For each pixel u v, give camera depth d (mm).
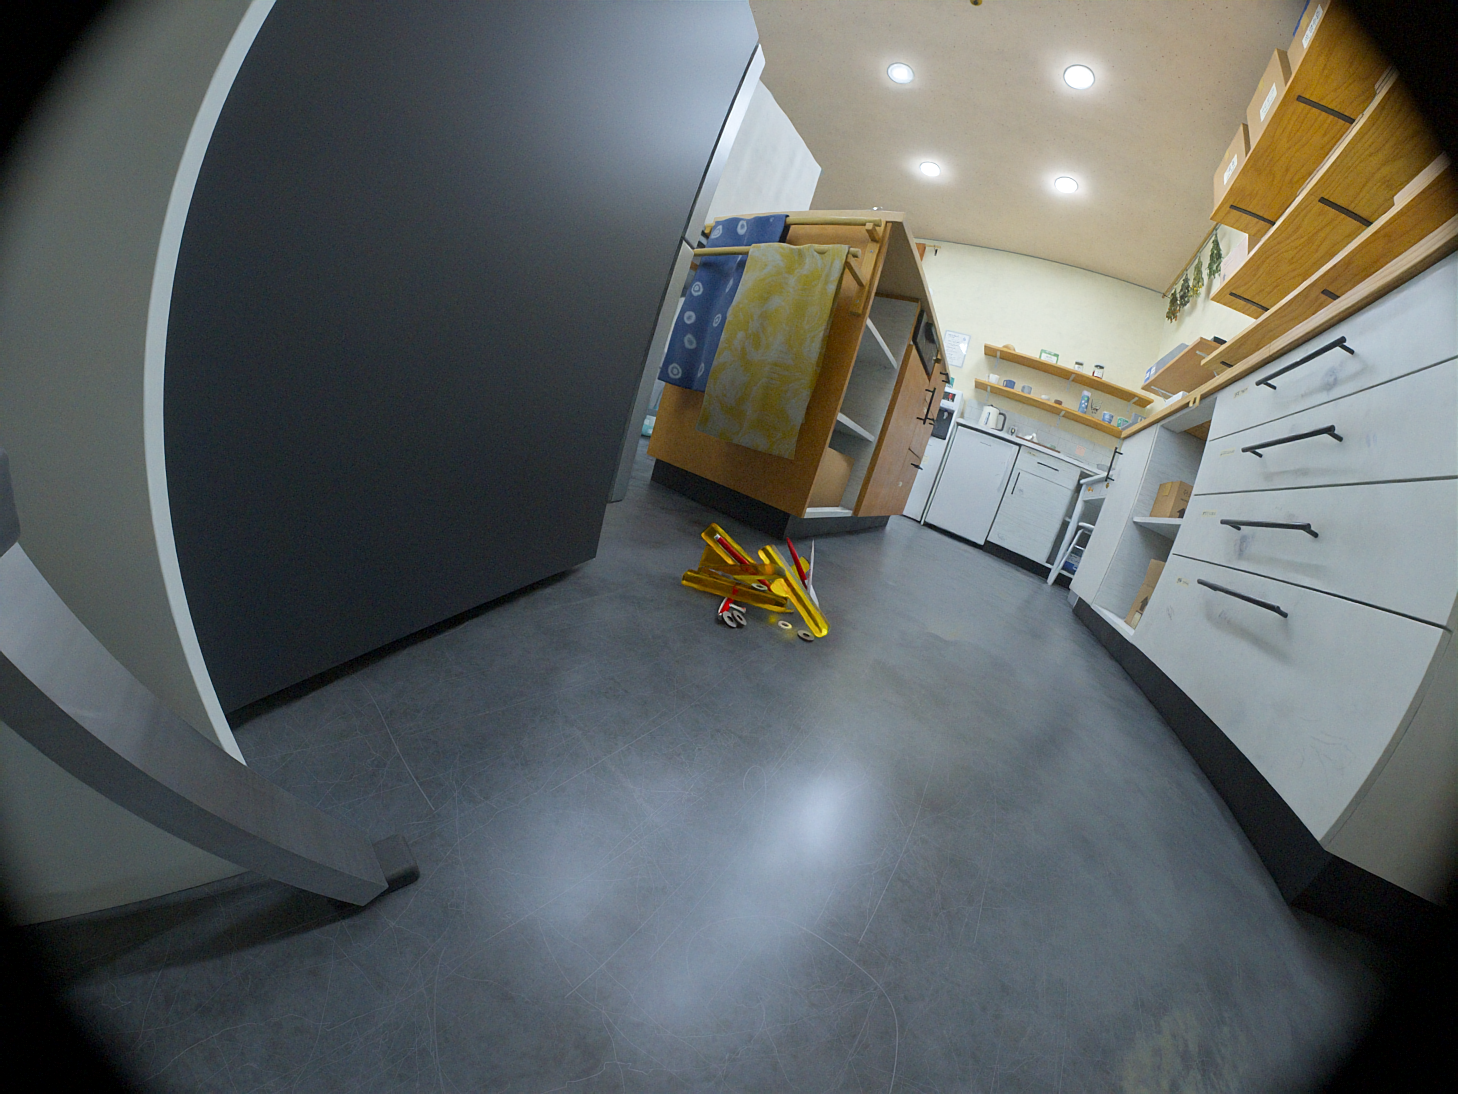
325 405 157
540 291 277
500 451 309
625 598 500
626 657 384
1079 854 228
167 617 57
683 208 397
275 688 157
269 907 73
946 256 2929
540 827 189
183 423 85
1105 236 1757
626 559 620
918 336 1184
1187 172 874
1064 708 516
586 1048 87
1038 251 2372
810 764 309
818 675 456
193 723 65
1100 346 2276
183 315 70
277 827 73
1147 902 164
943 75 1231
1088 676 695
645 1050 92
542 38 144
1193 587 558
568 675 330
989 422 2657
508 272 240
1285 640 257
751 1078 86
